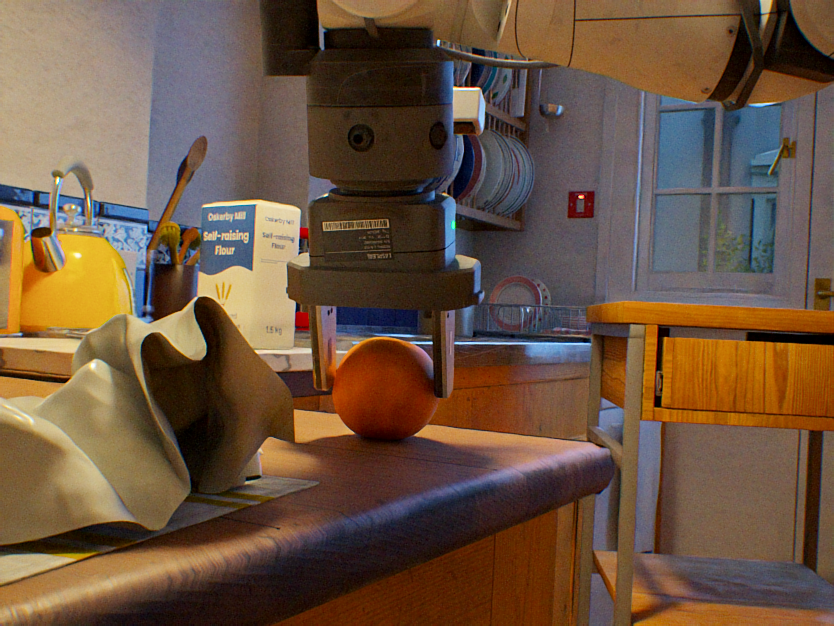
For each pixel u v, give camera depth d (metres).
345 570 0.372
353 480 0.467
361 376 0.602
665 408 1.509
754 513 2.811
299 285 0.589
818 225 2.747
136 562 0.298
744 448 2.830
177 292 2.100
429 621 0.500
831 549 2.706
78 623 0.262
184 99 2.276
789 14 0.512
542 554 0.637
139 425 0.361
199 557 0.314
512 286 2.863
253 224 1.218
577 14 0.533
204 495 0.405
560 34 0.540
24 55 1.687
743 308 1.504
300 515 0.380
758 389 1.498
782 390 1.496
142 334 0.348
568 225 3.114
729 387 1.501
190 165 2.127
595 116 3.080
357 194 0.569
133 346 0.351
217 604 0.307
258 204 1.219
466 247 3.234
